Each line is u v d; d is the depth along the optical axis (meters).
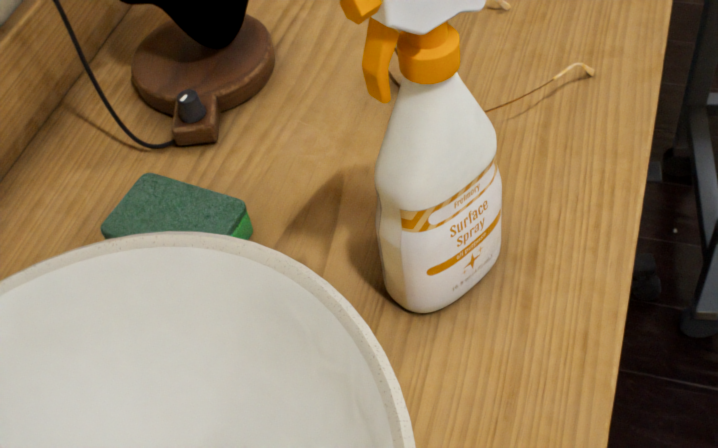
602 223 0.643
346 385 0.471
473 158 0.526
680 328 1.557
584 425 0.543
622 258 0.621
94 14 0.818
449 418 0.555
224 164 0.721
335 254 0.649
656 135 1.898
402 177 0.514
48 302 0.509
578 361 0.572
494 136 0.542
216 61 0.765
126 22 0.861
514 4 0.818
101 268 0.509
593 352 0.575
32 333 0.512
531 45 0.778
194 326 0.529
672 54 2.059
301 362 0.502
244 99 0.761
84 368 0.529
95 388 0.530
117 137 0.755
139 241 0.506
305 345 0.495
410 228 0.539
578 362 0.572
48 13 0.755
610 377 0.562
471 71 0.764
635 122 0.705
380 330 0.603
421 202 0.521
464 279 0.597
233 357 0.526
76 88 0.804
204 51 0.776
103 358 0.531
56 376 0.524
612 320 0.589
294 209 0.682
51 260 0.502
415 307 0.598
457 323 0.600
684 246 1.703
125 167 0.731
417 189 0.515
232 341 0.525
